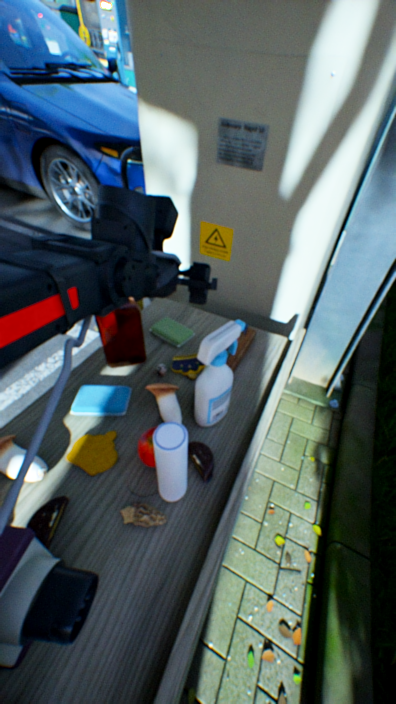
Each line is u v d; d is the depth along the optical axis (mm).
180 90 785
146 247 360
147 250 363
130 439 593
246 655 1043
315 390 1831
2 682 385
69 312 238
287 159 767
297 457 1527
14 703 375
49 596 326
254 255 944
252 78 715
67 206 3204
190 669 1017
